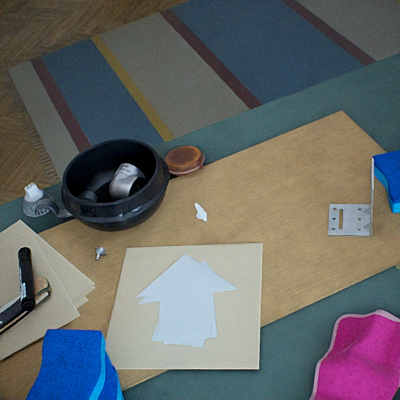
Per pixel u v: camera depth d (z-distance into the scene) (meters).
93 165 1.063
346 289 0.882
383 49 2.566
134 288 0.927
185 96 2.545
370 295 0.870
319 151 1.072
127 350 0.860
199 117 2.441
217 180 1.060
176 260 0.952
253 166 1.070
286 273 0.910
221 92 2.529
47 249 1.004
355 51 2.585
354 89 1.178
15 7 3.296
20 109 2.660
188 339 0.854
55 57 2.890
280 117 1.155
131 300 0.913
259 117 1.164
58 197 1.096
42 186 2.312
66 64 2.836
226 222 0.993
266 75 2.561
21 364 0.871
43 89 2.729
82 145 2.429
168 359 0.841
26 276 0.922
